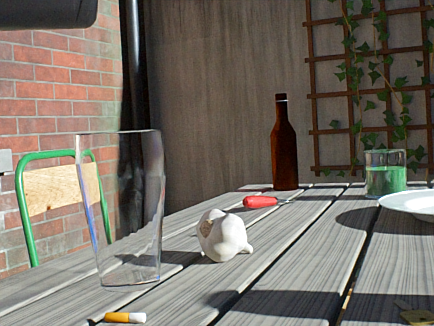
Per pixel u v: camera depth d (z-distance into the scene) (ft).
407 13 7.079
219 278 1.609
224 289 1.493
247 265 1.745
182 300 1.414
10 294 1.539
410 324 1.124
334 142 7.700
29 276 1.744
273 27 8.009
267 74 8.112
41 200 4.492
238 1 8.246
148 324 1.243
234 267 1.730
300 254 1.848
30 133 6.735
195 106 8.743
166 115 9.020
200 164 8.778
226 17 8.363
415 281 1.433
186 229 2.537
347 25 7.450
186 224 2.609
